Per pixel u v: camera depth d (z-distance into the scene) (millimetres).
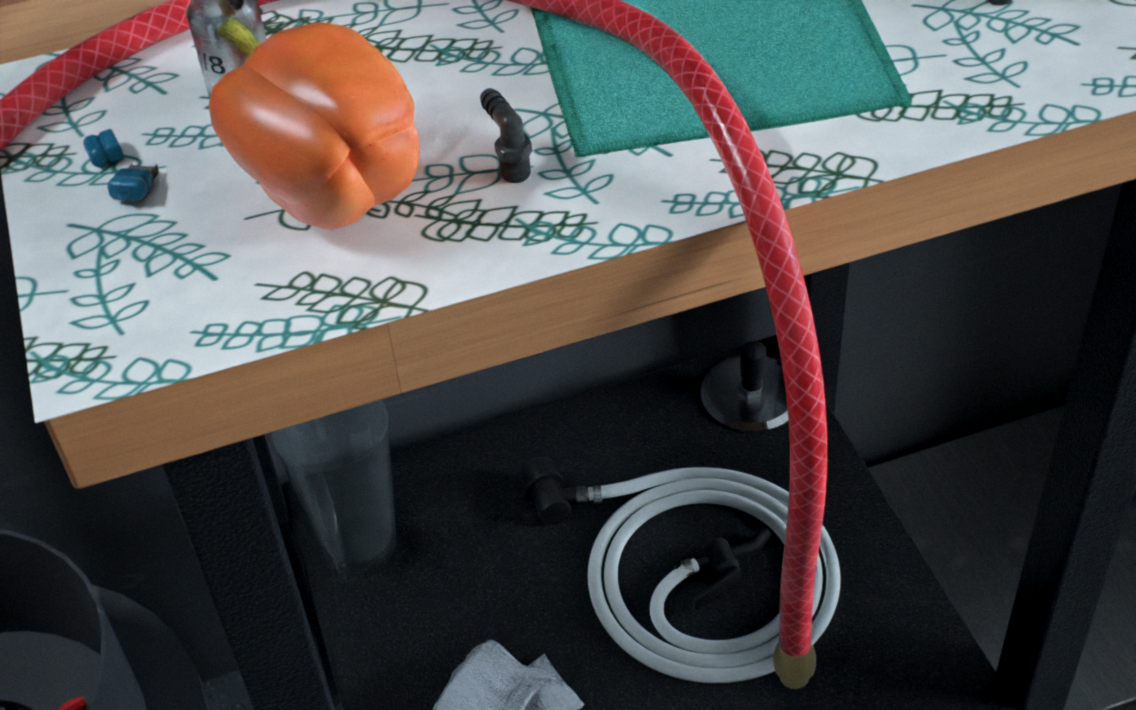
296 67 609
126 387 593
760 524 1280
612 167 668
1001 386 1681
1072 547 1010
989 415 1712
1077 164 690
